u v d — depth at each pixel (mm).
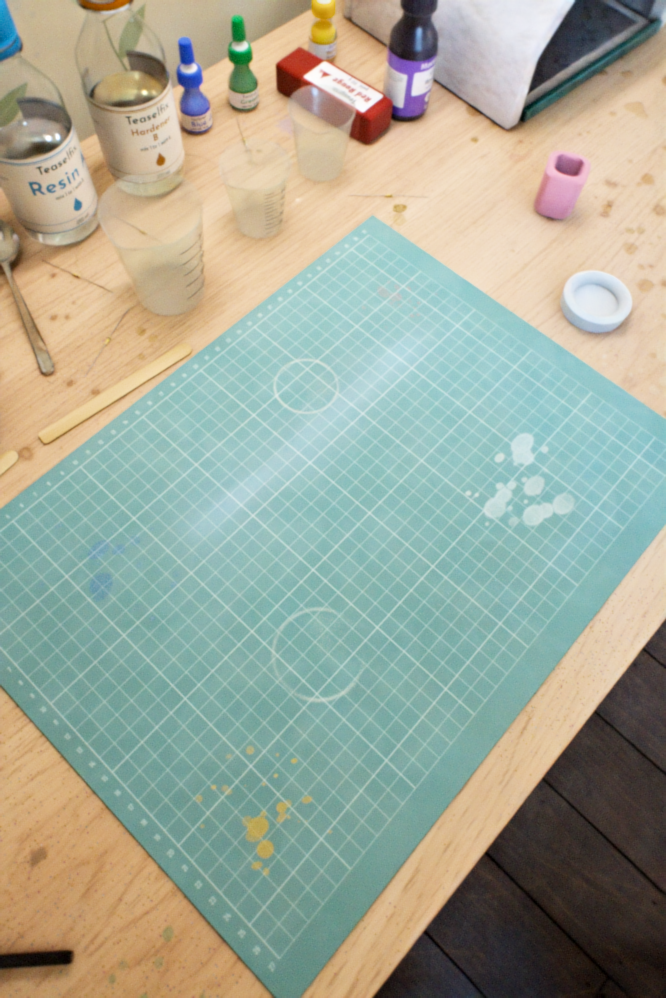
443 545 409
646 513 424
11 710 362
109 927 324
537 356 470
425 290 490
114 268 488
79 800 346
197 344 464
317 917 328
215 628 383
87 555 398
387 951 325
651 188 544
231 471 424
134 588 391
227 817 344
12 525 403
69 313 470
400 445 436
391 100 539
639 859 1067
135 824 341
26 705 362
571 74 585
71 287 479
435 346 470
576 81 576
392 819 347
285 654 379
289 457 429
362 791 351
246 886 332
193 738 359
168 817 343
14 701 364
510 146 558
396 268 497
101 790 347
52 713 361
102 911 326
